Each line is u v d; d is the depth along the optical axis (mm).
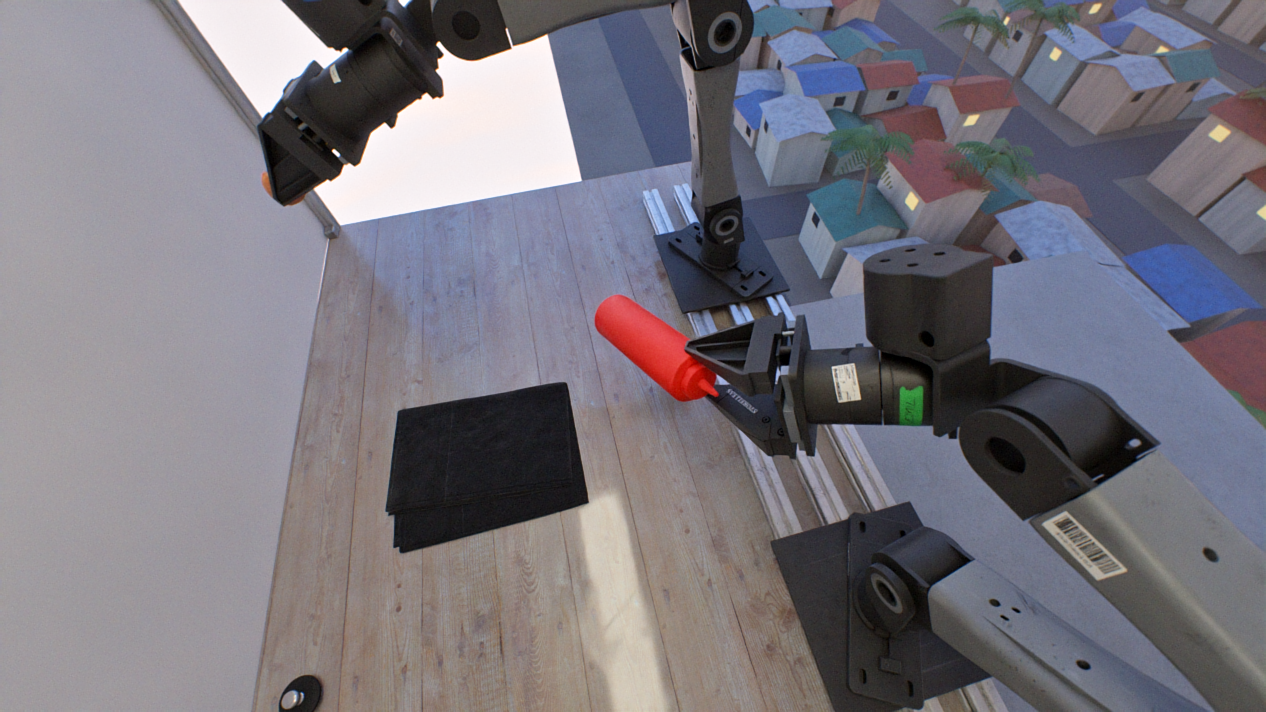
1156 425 1509
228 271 629
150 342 491
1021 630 334
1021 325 1740
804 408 356
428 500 627
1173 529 218
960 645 369
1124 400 1561
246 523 564
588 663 528
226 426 567
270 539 596
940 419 306
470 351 767
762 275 791
